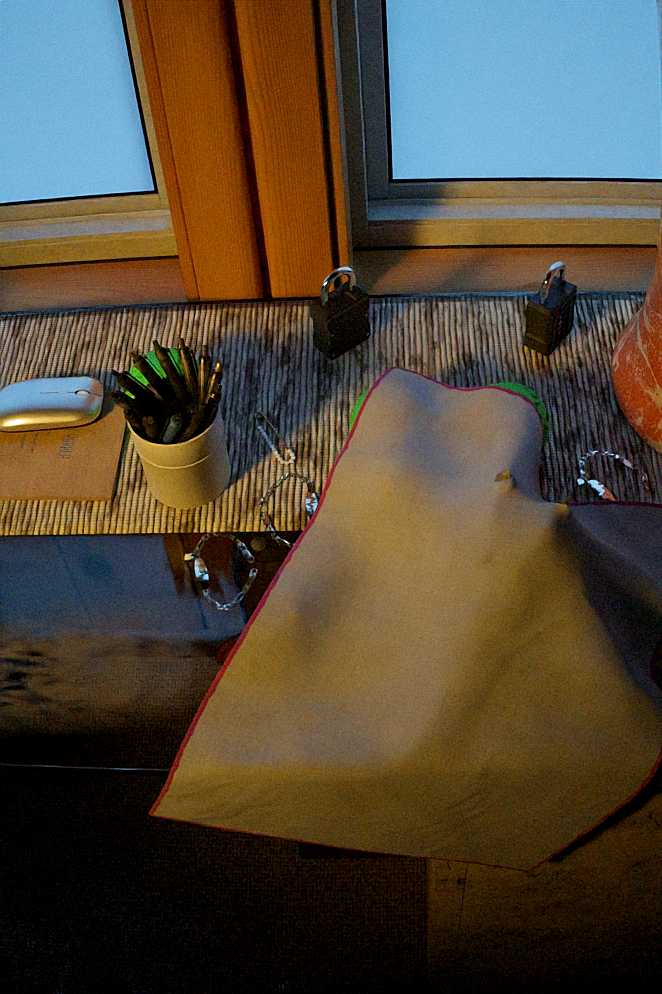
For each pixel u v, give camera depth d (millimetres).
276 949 1531
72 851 1633
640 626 923
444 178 1283
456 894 1146
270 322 1174
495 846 999
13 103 1200
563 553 878
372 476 968
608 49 1136
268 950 1530
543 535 871
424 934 1532
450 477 958
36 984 1504
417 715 882
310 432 1083
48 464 1074
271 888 1588
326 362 1135
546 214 1280
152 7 948
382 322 1164
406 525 947
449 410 1016
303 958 1520
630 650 909
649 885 1141
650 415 1036
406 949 1520
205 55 984
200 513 1034
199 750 890
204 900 1580
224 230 1148
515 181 1282
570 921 1227
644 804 972
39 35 1131
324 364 1134
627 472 1034
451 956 1329
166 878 1603
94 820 1663
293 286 1207
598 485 1023
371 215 1293
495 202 1294
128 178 1288
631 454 1046
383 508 958
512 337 1142
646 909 1205
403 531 948
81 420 1086
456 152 1254
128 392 1060
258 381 1126
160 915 1568
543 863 1079
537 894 1150
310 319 1173
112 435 1090
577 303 1167
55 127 1228
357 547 960
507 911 1193
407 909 1557
